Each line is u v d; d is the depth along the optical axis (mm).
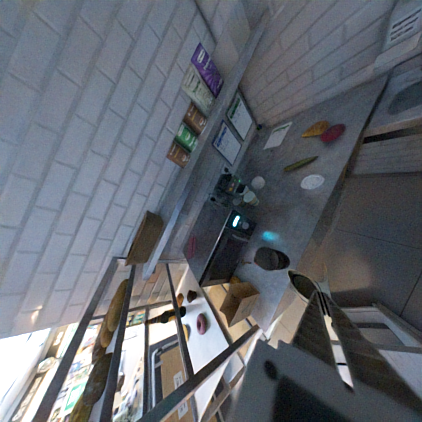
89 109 428
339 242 955
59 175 429
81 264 542
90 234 531
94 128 449
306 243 491
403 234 747
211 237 613
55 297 518
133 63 461
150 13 452
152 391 972
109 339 417
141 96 503
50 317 527
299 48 520
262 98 772
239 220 580
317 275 986
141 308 756
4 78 322
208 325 564
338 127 502
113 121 473
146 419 218
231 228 558
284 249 548
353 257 871
